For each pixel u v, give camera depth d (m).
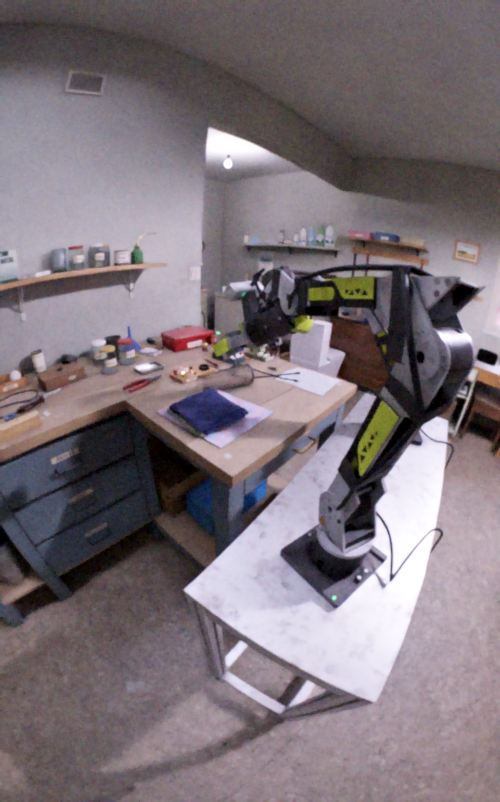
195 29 0.641
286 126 1.692
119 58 0.669
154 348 1.463
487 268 2.149
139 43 0.662
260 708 0.694
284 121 1.653
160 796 0.290
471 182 1.878
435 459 0.724
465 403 2.280
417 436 0.800
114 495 1.087
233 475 0.670
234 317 3.799
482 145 1.323
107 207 1.120
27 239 0.898
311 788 0.361
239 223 3.920
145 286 1.478
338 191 2.850
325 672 0.280
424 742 0.451
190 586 0.401
